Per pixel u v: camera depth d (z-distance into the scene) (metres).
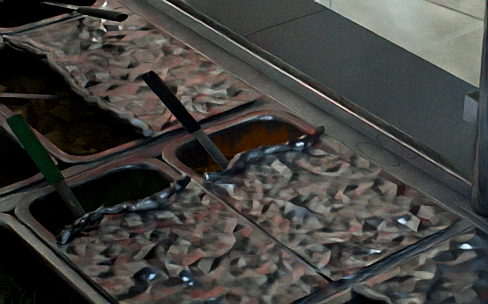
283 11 1.855
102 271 1.300
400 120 1.605
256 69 1.700
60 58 1.685
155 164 1.483
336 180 1.470
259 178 1.463
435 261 1.345
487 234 1.394
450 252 1.361
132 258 1.326
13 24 1.853
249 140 1.590
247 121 1.581
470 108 1.415
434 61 3.514
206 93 1.633
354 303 1.292
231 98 1.624
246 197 1.431
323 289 1.305
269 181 1.459
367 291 1.283
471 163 1.527
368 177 1.476
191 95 1.622
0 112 1.566
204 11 1.841
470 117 1.420
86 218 1.363
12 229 1.362
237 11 1.847
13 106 1.660
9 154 1.537
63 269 1.306
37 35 1.739
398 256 1.360
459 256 1.360
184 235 1.360
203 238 1.359
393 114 1.617
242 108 1.607
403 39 3.551
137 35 1.754
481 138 1.389
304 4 1.879
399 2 3.514
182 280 1.302
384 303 1.273
